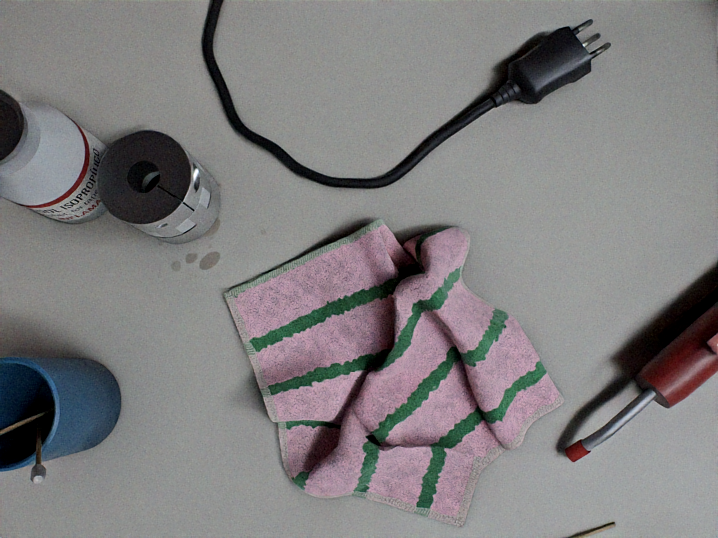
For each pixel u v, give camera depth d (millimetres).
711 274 386
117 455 395
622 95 407
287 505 383
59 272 417
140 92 432
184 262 412
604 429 357
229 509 385
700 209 392
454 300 365
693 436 373
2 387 362
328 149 416
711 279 386
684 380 347
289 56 428
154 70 434
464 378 381
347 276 389
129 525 388
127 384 402
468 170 407
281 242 409
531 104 411
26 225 423
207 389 398
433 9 426
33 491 396
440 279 349
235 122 417
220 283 408
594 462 374
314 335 395
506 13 422
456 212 403
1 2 451
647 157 400
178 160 361
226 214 415
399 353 359
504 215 401
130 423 398
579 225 396
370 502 380
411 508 375
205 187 385
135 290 411
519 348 368
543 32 418
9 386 368
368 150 414
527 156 406
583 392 381
